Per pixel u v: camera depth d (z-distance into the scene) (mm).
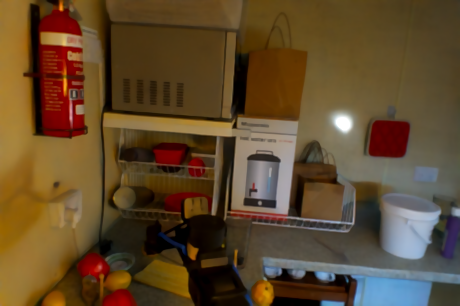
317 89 1552
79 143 993
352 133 1588
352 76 1530
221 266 542
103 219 1214
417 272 1112
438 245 1318
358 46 1500
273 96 1309
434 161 1595
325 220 1412
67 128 750
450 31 1462
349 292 1244
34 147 780
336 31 1491
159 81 1054
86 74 1002
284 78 1291
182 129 1100
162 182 1700
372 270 1117
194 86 1051
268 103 1316
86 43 959
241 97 1580
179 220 1375
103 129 1150
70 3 721
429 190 1628
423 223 1141
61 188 913
